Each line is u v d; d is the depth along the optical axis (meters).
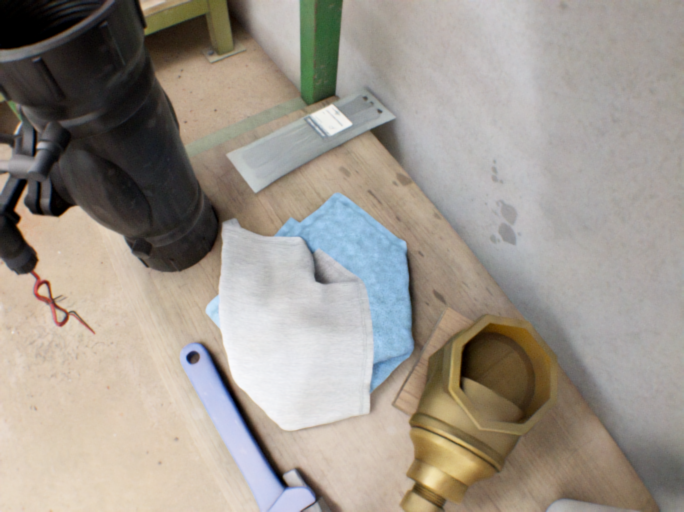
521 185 0.424
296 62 0.764
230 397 0.380
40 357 0.562
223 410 0.369
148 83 0.257
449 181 0.539
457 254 0.481
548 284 0.461
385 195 0.510
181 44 0.878
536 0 0.292
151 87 0.262
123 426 0.533
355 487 0.367
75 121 0.230
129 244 0.414
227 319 0.396
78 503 0.480
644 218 0.307
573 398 0.414
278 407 0.378
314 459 0.376
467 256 0.481
